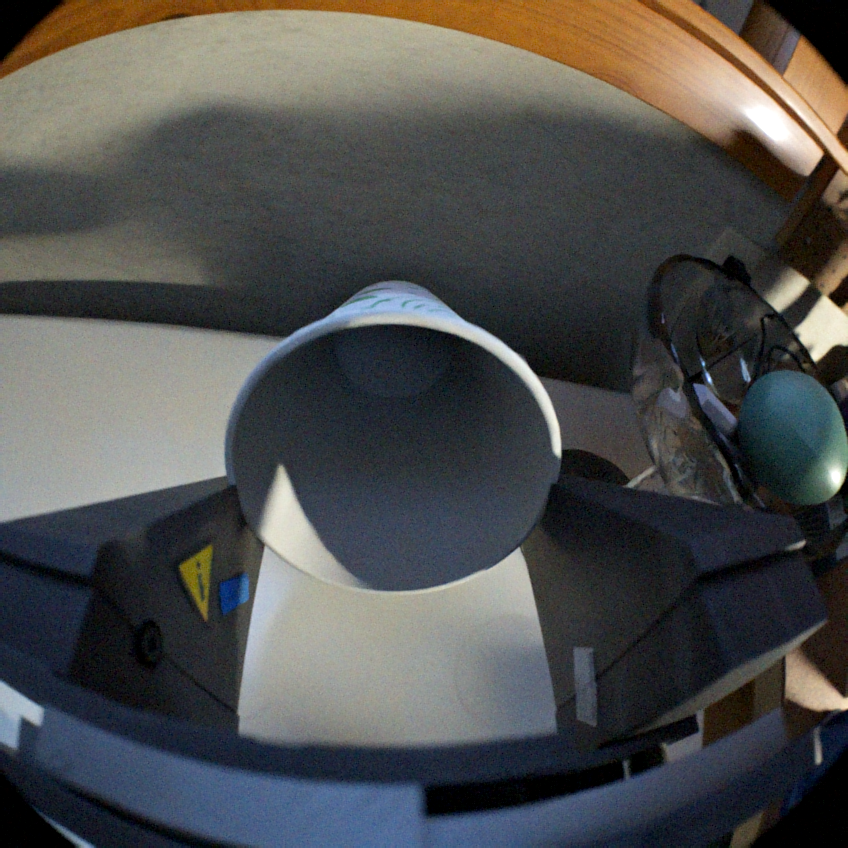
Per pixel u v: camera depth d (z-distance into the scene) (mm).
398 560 129
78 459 234
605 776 57
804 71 123
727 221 294
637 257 348
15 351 254
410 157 283
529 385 92
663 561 54
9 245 292
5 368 244
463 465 151
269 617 222
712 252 323
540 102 237
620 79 199
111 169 258
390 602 243
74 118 203
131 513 63
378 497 151
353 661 220
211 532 84
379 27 193
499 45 202
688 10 116
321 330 85
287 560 113
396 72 224
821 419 126
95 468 235
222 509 91
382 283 176
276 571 237
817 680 203
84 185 264
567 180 291
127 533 52
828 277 287
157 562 60
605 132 250
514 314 422
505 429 134
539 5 162
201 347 300
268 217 325
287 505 124
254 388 91
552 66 211
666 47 166
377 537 136
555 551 99
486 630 245
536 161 280
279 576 236
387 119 256
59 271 341
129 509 66
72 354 269
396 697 214
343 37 198
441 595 251
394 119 256
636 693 55
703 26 122
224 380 291
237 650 90
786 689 198
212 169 279
